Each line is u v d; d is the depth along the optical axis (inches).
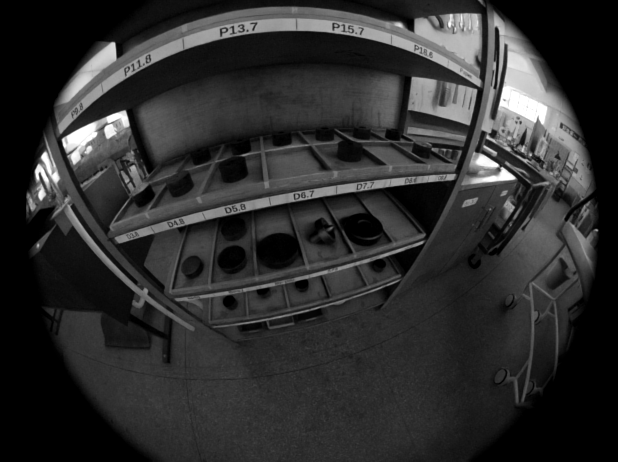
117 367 18.34
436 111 19.89
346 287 25.74
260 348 30.47
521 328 22.76
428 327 31.39
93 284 10.80
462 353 24.91
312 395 23.74
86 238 10.02
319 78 15.34
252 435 16.76
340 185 11.23
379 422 18.44
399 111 19.81
